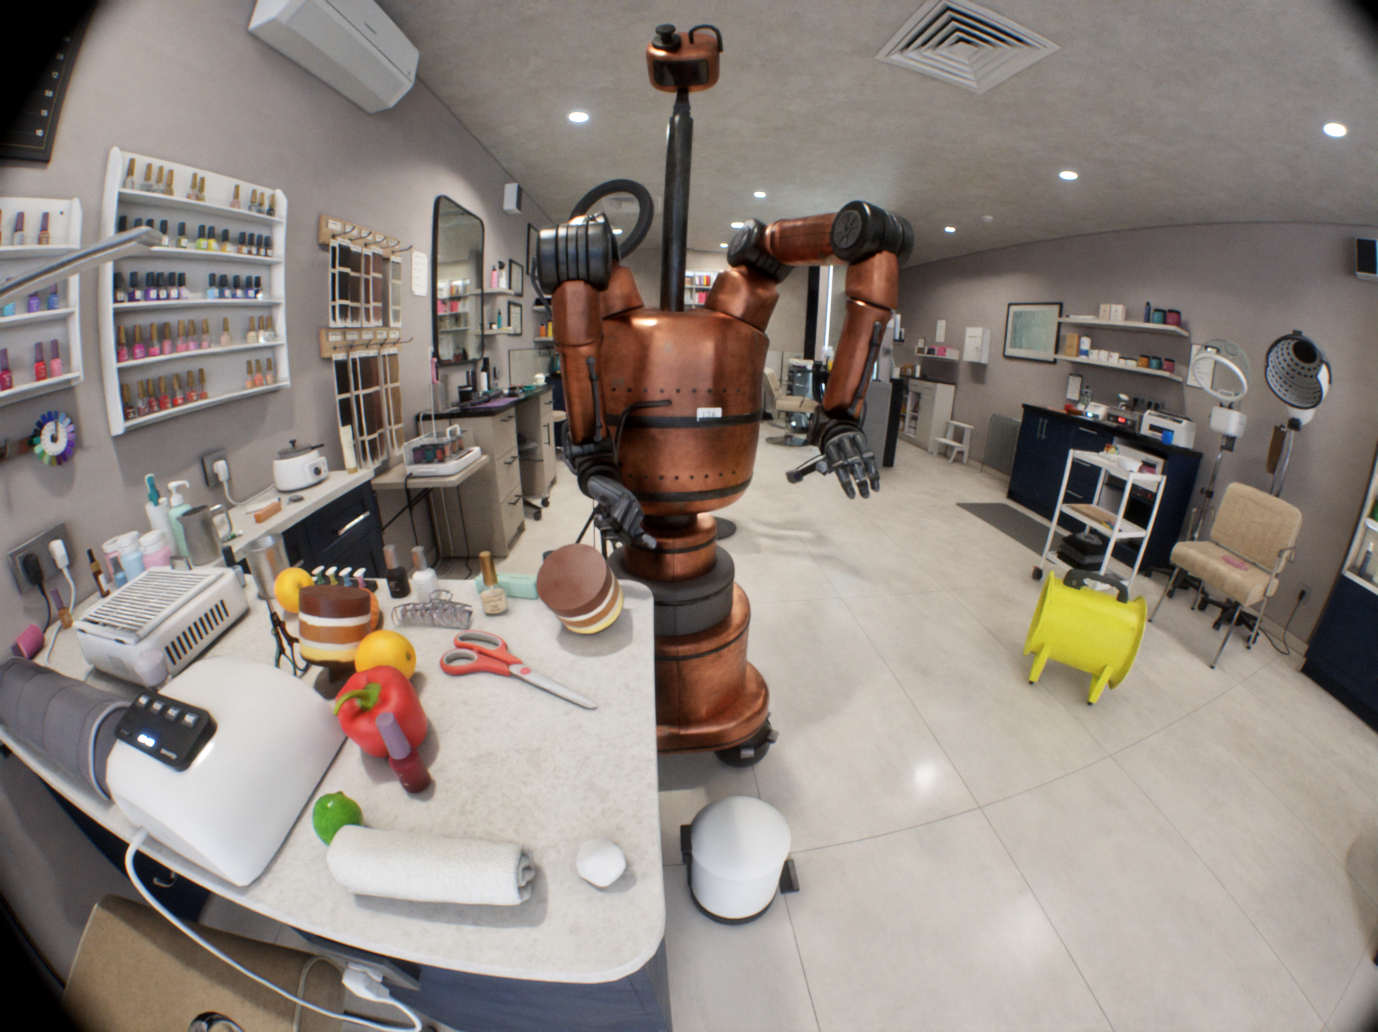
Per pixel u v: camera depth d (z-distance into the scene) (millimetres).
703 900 768
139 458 514
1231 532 1608
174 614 322
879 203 3451
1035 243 3507
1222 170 1104
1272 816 666
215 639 393
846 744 1297
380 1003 446
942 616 1989
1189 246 1917
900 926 746
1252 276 1496
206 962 171
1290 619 1466
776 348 6903
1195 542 1737
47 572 252
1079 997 478
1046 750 1196
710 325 750
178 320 548
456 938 193
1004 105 1480
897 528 3012
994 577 2365
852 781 1162
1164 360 2293
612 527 570
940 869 873
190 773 160
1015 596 2162
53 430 256
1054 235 3159
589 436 660
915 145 2197
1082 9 656
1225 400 1704
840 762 1230
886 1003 581
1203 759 991
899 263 571
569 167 2826
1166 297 2247
